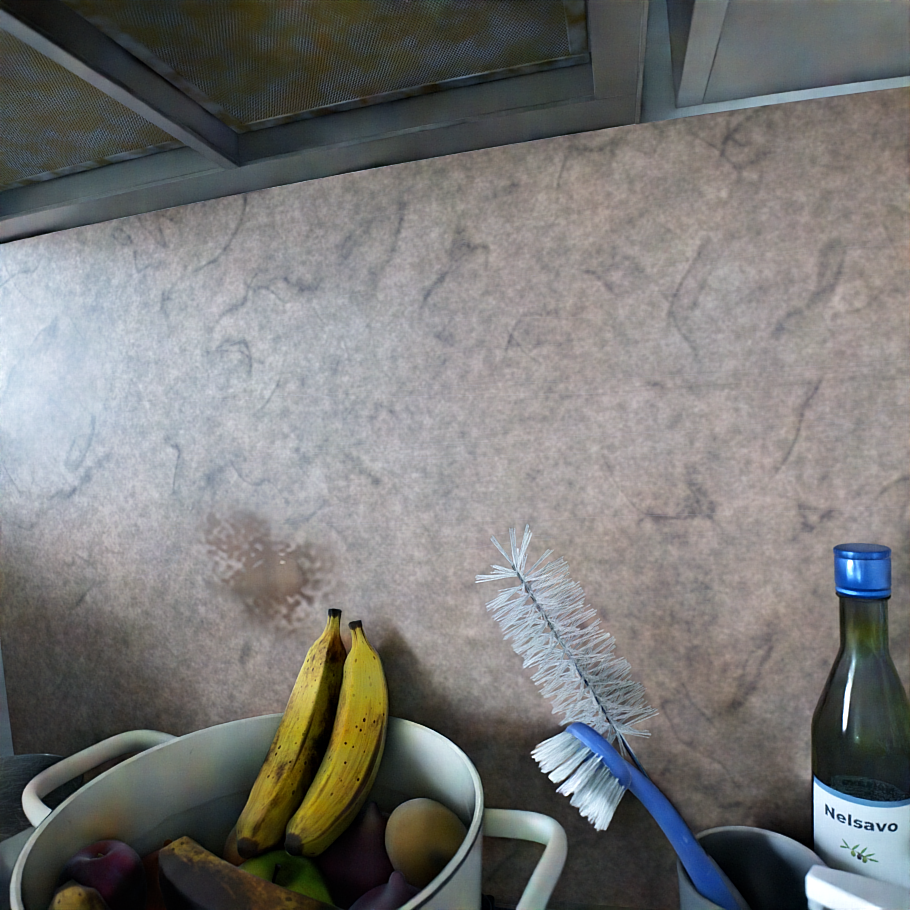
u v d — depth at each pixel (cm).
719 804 44.4
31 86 38.2
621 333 44.8
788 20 33.6
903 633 41.0
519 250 46.3
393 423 49.3
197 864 33.6
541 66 40.6
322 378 50.6
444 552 48.7
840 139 40.6
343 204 49.6
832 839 37.0
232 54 37.1
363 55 38.3
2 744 61.9
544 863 29.8
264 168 47.8
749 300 42.6
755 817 43.8
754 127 41.9
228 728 47.5
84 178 50.9
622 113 42.6
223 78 39.6
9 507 59.5
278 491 52.1
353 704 44.7
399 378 49.0
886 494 40.9
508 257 46.5
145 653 56.2
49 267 57.1
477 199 46.9
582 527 46.0
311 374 50.9
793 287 41.8
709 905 33.2
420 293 48.3
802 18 33.4
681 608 44.5
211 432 53.4
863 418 41.1
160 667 55.8
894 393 40.6
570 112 42.2
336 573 51.1
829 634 42.2
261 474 52.4
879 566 36.2
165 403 54.4
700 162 42.9
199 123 42.6
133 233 54.6
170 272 53.8
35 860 33.0
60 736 59.2
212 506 53.7
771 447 42.6
